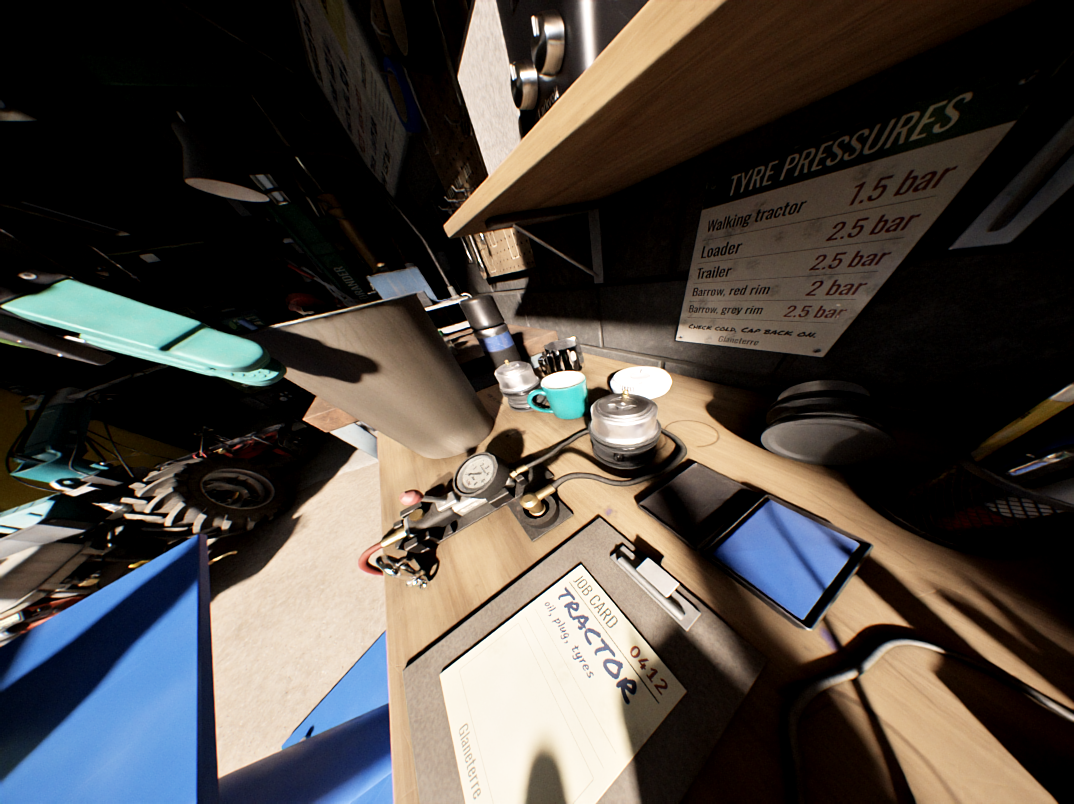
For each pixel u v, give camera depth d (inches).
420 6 14.08
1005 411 9.00
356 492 53.96
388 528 12.00
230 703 27.21
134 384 113.90
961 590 6.41
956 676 5.35
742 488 9.91
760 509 8.76
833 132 7.91
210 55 75.51
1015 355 8.13
